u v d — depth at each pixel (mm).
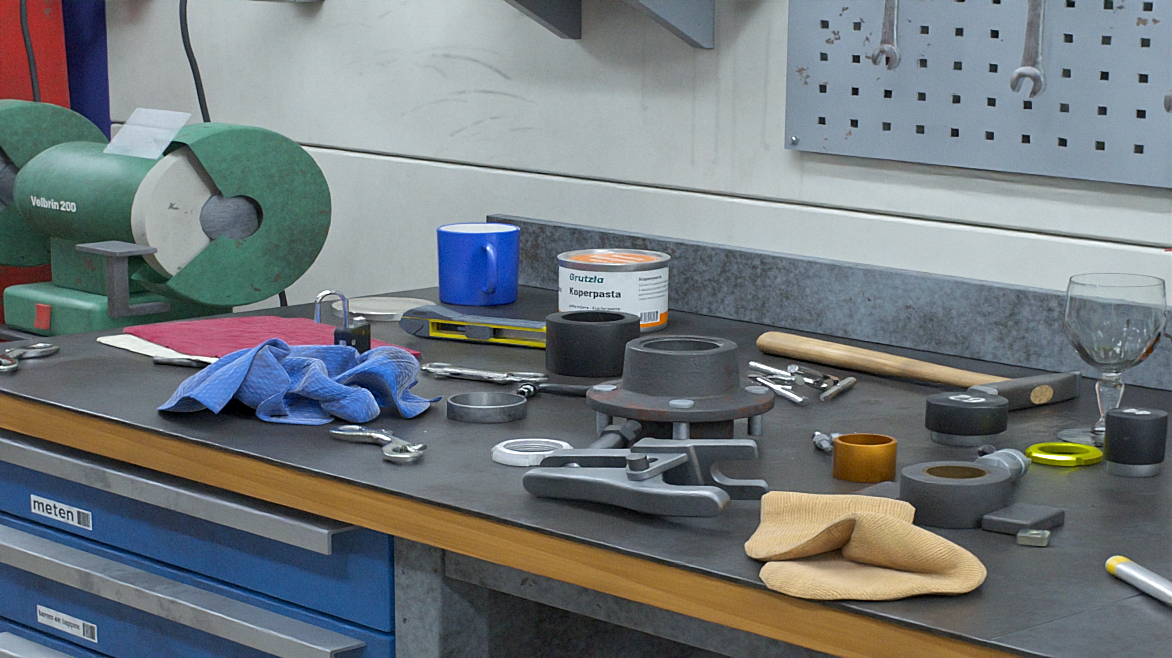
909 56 2350
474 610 1933
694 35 2515
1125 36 2184
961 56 2308
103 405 2133
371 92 2917
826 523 1706
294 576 2027
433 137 2856
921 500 1746
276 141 2707
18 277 3247
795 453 1968
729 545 1696
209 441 2000
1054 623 1521
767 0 2478
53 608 2292
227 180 2675
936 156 2349
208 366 2131
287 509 1995
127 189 2738
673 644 2166
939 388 2220
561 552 1738
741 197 2560
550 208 2745
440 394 2185
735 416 1956
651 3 2468
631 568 1692
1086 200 2262
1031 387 2132
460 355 2363
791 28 2442
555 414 2106
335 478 1891
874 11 2368
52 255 2866
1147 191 2216
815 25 2421
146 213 2638
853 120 2431
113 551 2208
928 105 2345
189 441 2014
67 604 2274
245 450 1969
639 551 1680
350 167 2968
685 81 2573
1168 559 1665
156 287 2674
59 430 2152
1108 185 2243
